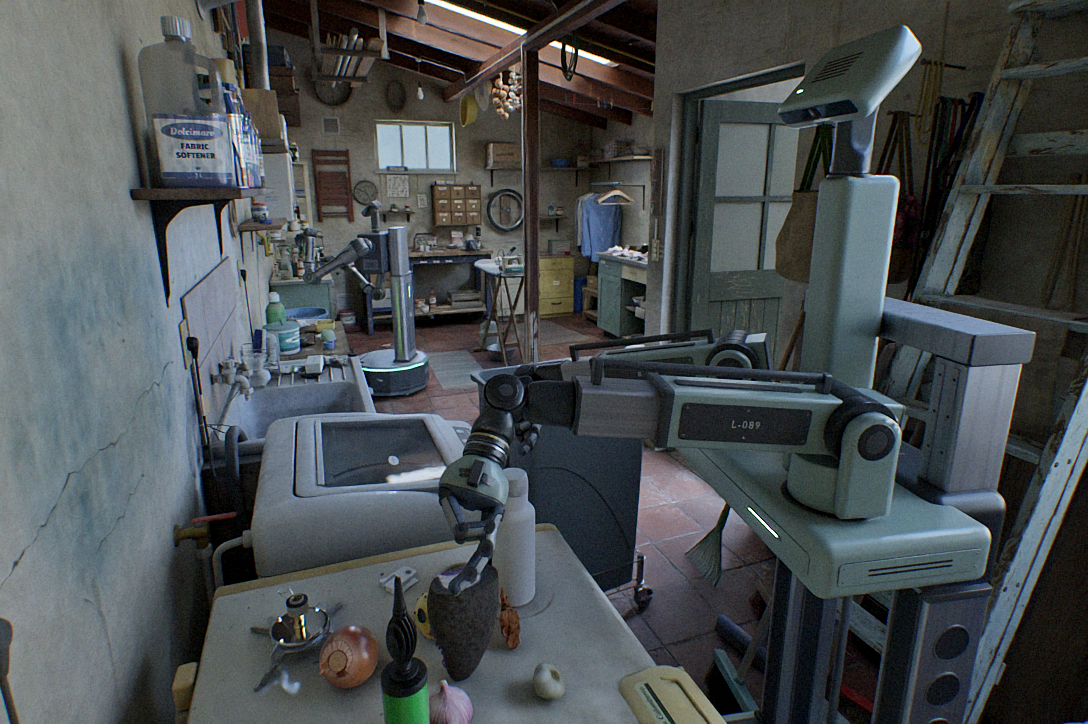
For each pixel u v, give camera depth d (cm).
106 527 92.7
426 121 699.2
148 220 133.8
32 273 76.1
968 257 173.2
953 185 160.2
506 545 99.3
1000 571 133.6
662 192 344.3
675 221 346.2
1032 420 138.6
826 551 84.5
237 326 255.3
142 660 103.2
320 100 656.2
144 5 148.9
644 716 80.7
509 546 99.2
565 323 731.5
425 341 649.0
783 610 144.1
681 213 342.2
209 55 256.6
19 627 65.4
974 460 96.4
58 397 80.2
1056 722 169.5
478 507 78.7
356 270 499.1
